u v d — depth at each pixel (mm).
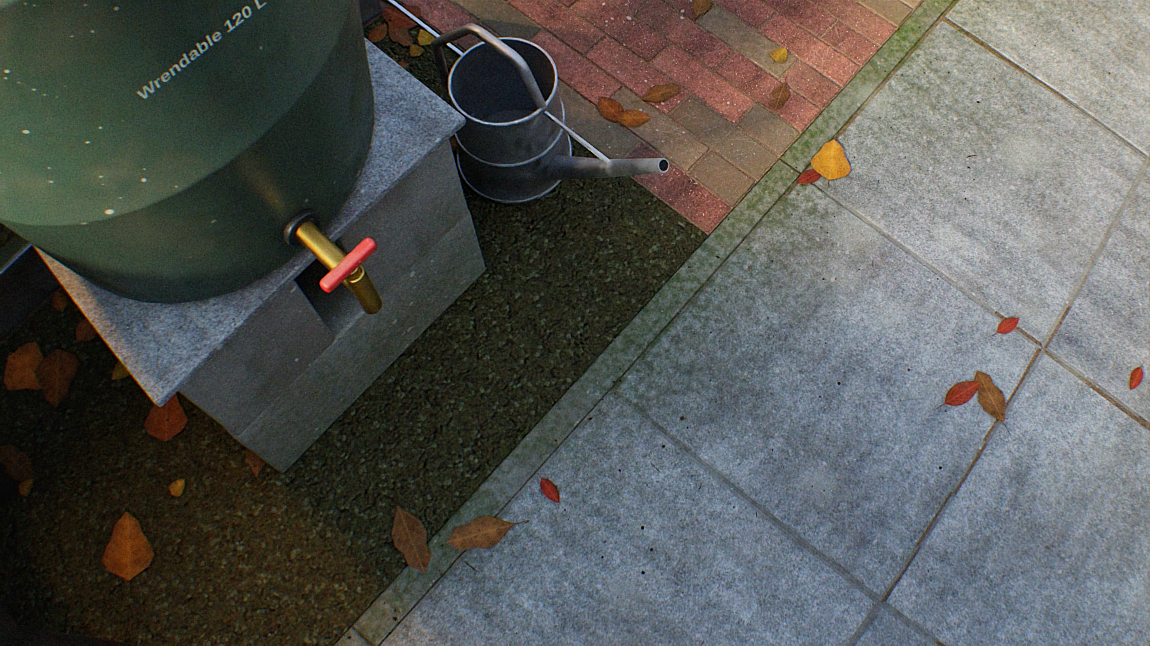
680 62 1634
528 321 1363
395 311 1213
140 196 672
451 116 1052
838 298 1438
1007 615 1215
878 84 1660
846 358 1389
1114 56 1772
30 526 1103
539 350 1342
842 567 1231
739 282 1433
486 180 1404
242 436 1046
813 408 1344
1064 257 1521
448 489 1225
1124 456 1351
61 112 565
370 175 1002
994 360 1413
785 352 1384
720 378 1352
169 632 1070
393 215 1055
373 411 1266
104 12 529
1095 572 1256
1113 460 1346
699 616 1179
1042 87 1705
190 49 610
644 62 1628
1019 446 1344
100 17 529
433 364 1312
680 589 1194
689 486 1267
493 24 1634
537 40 1624
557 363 1336
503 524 1207
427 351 1321
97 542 1111
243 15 641
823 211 1514
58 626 1043
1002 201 1563
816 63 1667
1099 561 1265
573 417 1296
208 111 664
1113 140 1662
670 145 1543
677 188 1504
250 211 795
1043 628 1209
